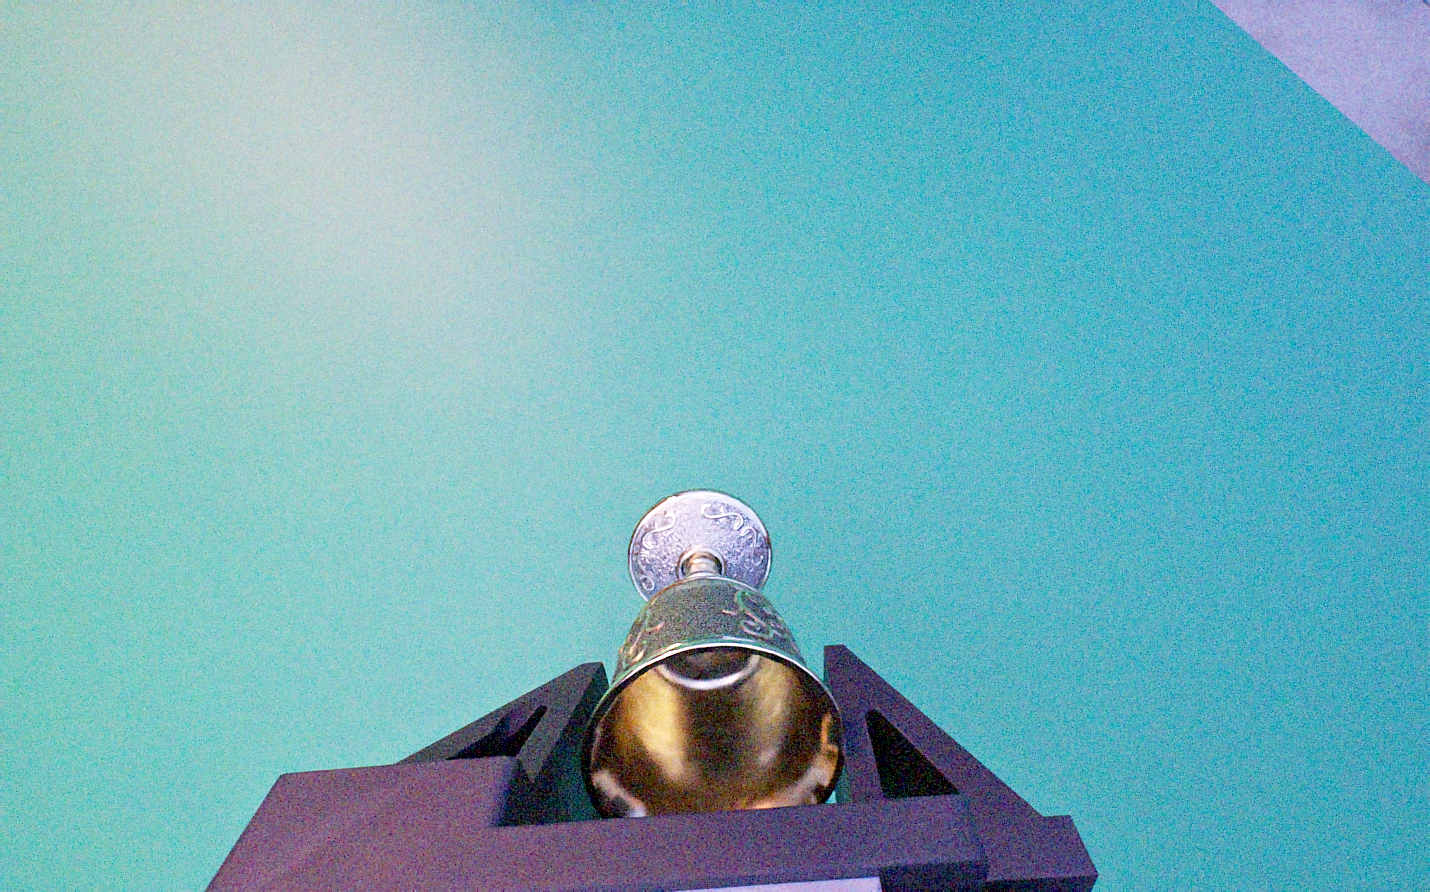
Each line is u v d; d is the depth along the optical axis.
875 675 0.118
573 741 0.103
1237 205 0.333
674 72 0.338
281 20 0.336
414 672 0.276
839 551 0.292
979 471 0.301
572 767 0.101
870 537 0.293
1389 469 0.308
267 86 0.328
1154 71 0.348
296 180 0.319
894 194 0.328
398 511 0.289
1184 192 0.334
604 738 0.102
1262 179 0.337
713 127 0.332
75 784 0.264
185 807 0.263
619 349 0.307
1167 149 0.339
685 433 0.300
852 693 0.114
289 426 0.295
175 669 0.273
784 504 0.295
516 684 0.276
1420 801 0.279
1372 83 1.366
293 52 0.332
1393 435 0.311
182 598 0.279
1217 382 0.314
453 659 0.277
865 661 0.283
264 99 0.327
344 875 0.069
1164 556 0.296
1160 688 0.285
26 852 0.258
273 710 0.271
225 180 0.317
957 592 0.290
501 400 0.300
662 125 0.331
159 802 0.263
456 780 0.078
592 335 0.308
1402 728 0.285
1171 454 0.306
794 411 0.304
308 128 0.324
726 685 0.140
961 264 0.322
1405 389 0.316
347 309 0.307
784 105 0.336
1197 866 0.271
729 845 0.069
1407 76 1.372
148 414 0.294
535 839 0.071
